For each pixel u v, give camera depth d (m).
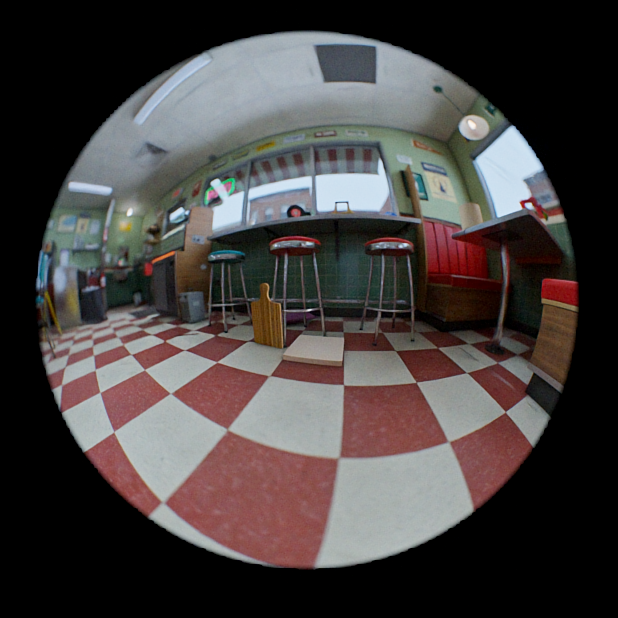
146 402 0.252
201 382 0.469
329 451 0.242
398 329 1.078
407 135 0.938
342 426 0.322
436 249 1.097
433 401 0.324
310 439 0.284
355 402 0.415
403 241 0.730
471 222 0.501
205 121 0.702
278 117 0.984
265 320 0.858
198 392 0.408
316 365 0.669
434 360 0.564
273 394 0.467
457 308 0.804
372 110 0.739
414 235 1.246
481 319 0.738
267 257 1.624
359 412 0.367
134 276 2.469
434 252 1.103
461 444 0.122
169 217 2.066
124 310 1.648
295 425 0.333
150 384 0.346
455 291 0.795
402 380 0.484
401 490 0.090
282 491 0.131
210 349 0.773
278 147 1.374
